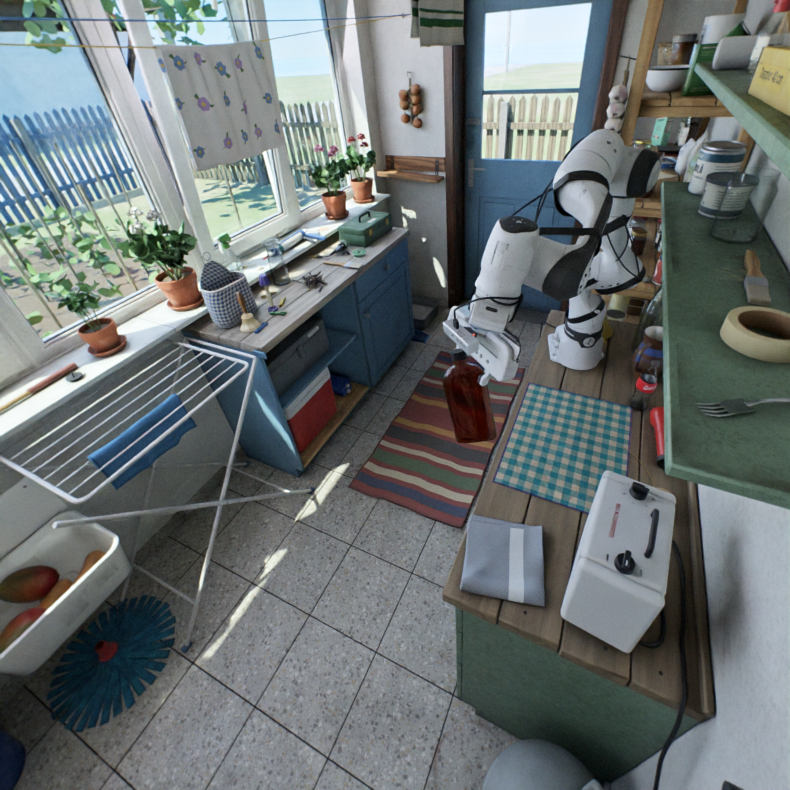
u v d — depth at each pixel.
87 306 1.342
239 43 1.410
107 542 1.398
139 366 1.585
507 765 0.913
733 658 0.648
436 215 2.924
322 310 2.258
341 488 2.019
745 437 0.462
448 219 2.887
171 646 1.514
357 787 1.196
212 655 1.483
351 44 2.370
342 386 2.382
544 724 1.068
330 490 2.014
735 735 0.594
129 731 1.327
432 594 1.605
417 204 2.938
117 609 1.630
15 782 1.238
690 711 0.684
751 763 0.543
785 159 0.312
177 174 1.616
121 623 1.584
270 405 1.768
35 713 1.379
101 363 1.396
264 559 1.756
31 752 1.300
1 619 1.298
